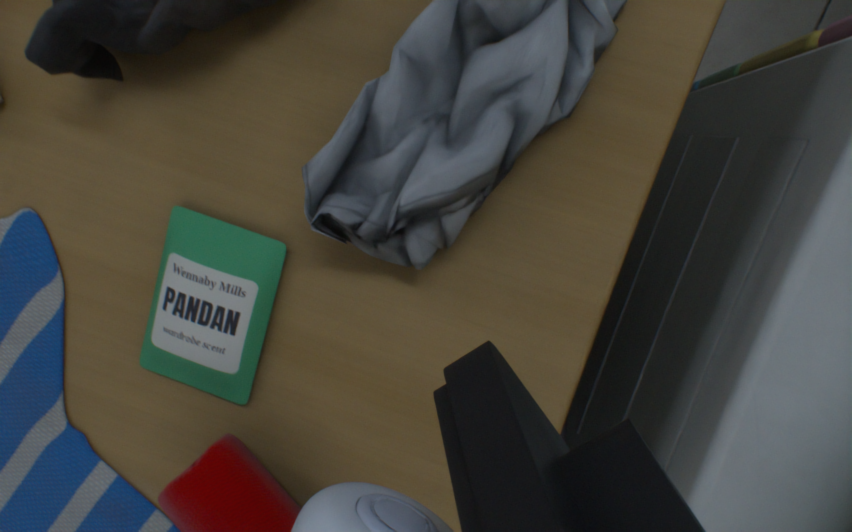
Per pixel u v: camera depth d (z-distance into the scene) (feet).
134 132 1.293
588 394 2.537
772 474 1.012
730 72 2.161
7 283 1.396
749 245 1.206
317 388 1.302
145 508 1.424
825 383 0.975
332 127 1.205
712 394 1.147
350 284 1.250
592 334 1.168
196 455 1.388
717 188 1.617
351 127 1.039
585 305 1.159
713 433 1.041
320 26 1.179
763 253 1.137
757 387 0.995
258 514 1.202
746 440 1.012
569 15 1.050
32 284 1.385
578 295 1.159
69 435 1.432
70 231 1.362
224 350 1.273
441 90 1.065
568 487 0.186
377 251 1.118
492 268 1.184
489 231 1.174
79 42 1.117
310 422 1.318
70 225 1.359
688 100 2.644
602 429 2.012
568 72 1.025
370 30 1.161
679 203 2.013
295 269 1.269
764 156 1.314
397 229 1.104
